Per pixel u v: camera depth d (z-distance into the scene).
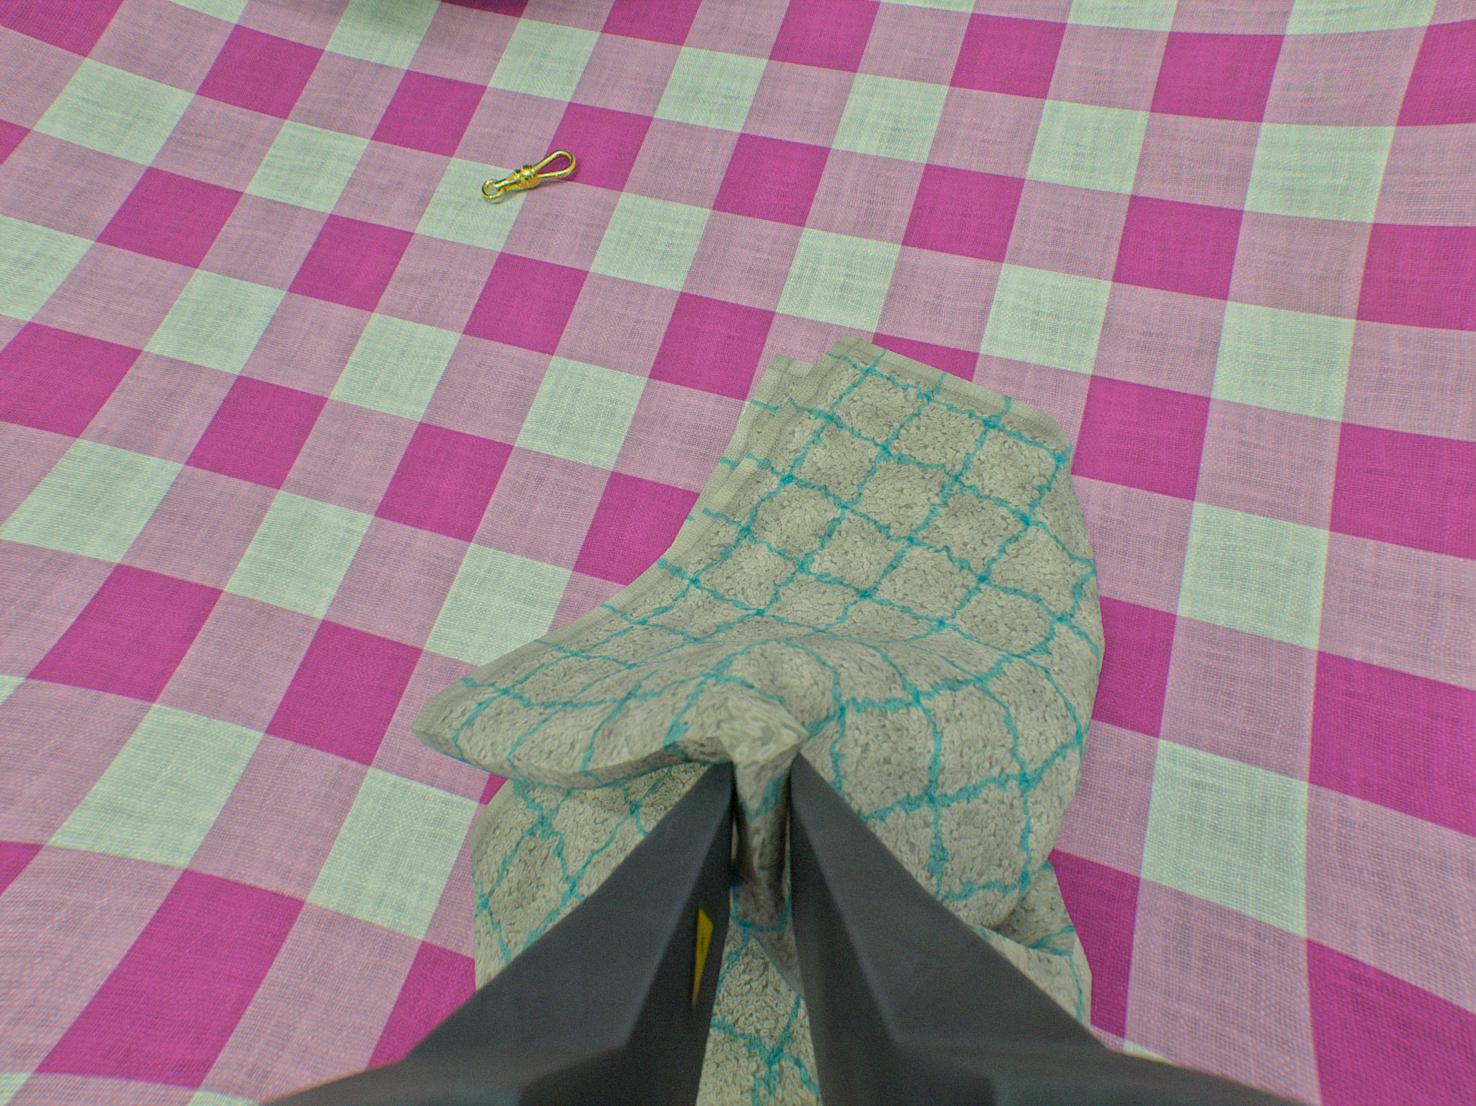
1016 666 0.162
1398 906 0.176
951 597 0.183
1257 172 0.238
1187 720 0.190
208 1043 0.189
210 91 0.287
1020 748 0.149
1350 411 0.211
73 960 0.198
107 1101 0.189
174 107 0.285
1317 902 0.176
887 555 0.192
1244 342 0.221
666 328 0.240
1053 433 0.201
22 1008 0.196
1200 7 0.260
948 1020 0.066
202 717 0.213
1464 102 0.238
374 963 0.190
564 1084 0.051
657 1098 0.074
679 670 0.130
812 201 0.251
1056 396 0.221
